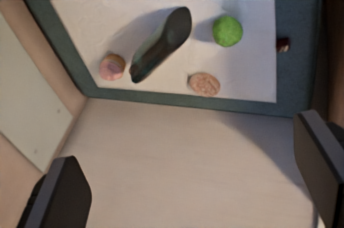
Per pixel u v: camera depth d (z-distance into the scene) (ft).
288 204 2.295
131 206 2.610
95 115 3.342
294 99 2.333
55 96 2.969
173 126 3.009
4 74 2.370
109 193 2.734
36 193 0.335
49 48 2.866
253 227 2.261
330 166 0.255
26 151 2.679
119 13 2.198
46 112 2.876
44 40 2.791
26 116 2.645
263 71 2.214
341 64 1.957
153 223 2.473
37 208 0.293
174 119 3.057
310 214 2.200
